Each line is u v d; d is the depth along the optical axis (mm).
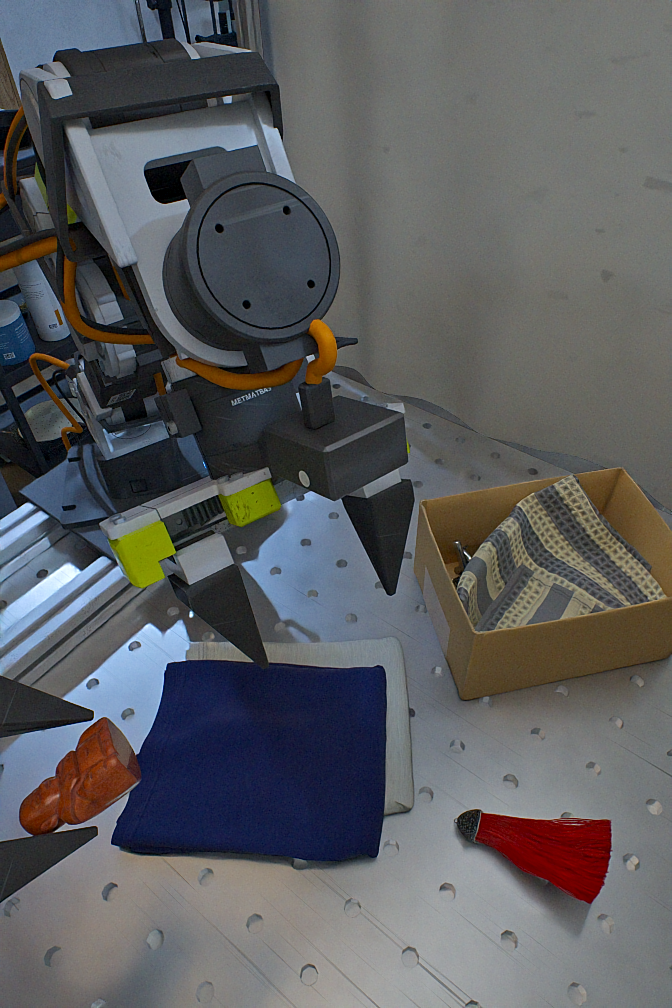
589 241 654
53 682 625
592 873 459
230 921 484
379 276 818
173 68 243
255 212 222
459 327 805
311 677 594
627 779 550
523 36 573
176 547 305
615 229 637
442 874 503
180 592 319
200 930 481
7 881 258
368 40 657
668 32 525
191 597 290
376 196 754
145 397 618
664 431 727
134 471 695
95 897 497
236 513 295
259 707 579
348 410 270
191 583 294
